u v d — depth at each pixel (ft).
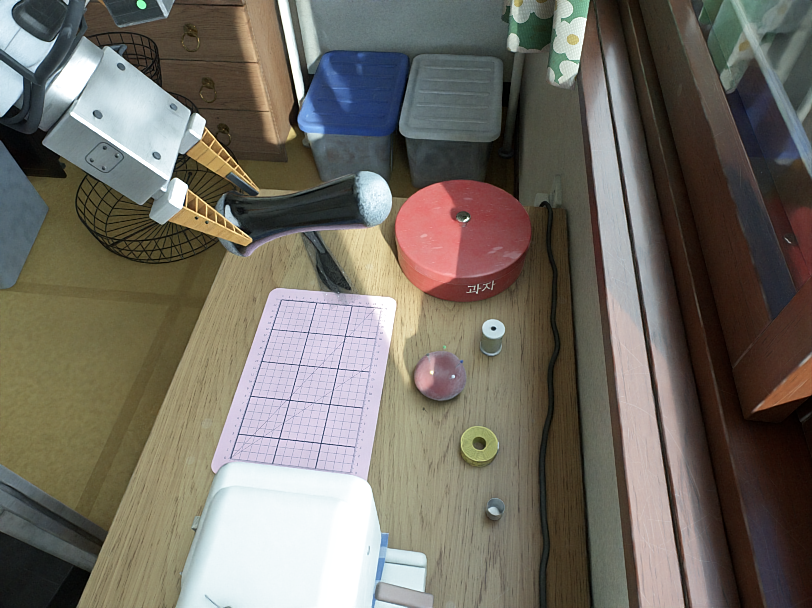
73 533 2.954
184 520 2.012
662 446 1.350
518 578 1.863
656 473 1.300
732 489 1.199
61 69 1.205
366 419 2.217
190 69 5.856
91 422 4.856
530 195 4.767
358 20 6.766
